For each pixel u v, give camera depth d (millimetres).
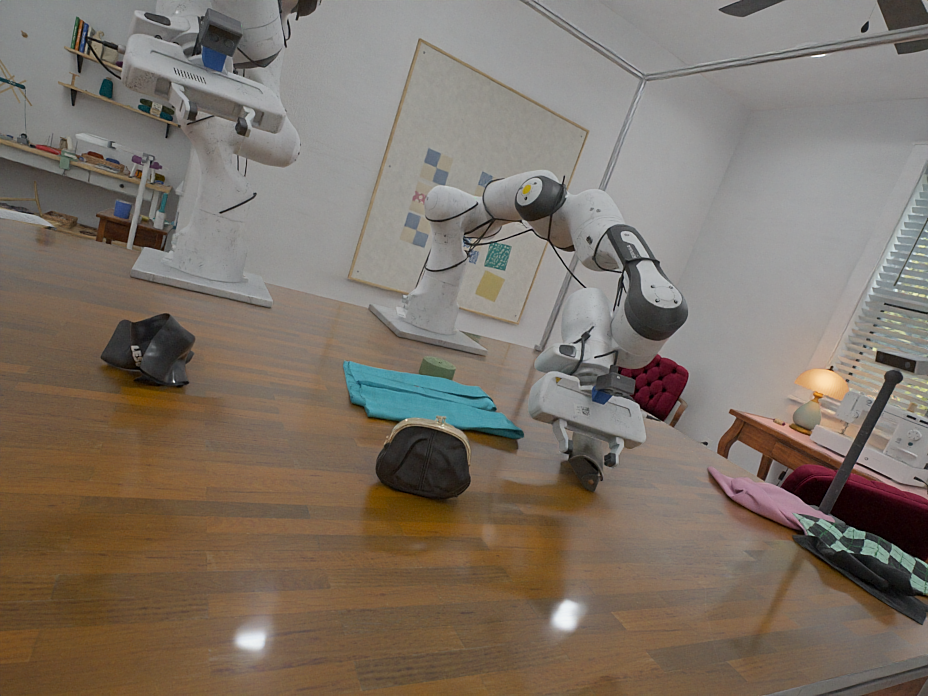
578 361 847
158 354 605
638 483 854
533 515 619
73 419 494
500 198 1271
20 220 2473
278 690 301
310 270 2866
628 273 883
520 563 512
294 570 399
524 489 682
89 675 274
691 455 1148
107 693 268
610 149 3436
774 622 566
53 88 4390
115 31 4442
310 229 2798
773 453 2683
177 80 651
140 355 611
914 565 837
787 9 2571
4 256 889
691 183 3822
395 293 3119
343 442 638
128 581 339
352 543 454
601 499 736
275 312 1138
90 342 672
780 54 1301
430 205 1344
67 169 4085
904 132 2968
